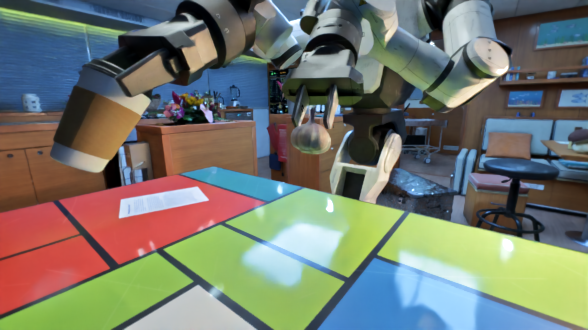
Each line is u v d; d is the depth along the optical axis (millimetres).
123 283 370
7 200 1726
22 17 2368
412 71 446
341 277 381
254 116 4933
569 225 2173
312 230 527
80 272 395
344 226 543
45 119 2246
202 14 309
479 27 482
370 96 708
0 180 1689
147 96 266
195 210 633
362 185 781
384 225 546
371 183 720
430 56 429
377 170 724
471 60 416
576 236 1968
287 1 2496
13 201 1750
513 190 1574
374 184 714
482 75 419
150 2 2482
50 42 2539
